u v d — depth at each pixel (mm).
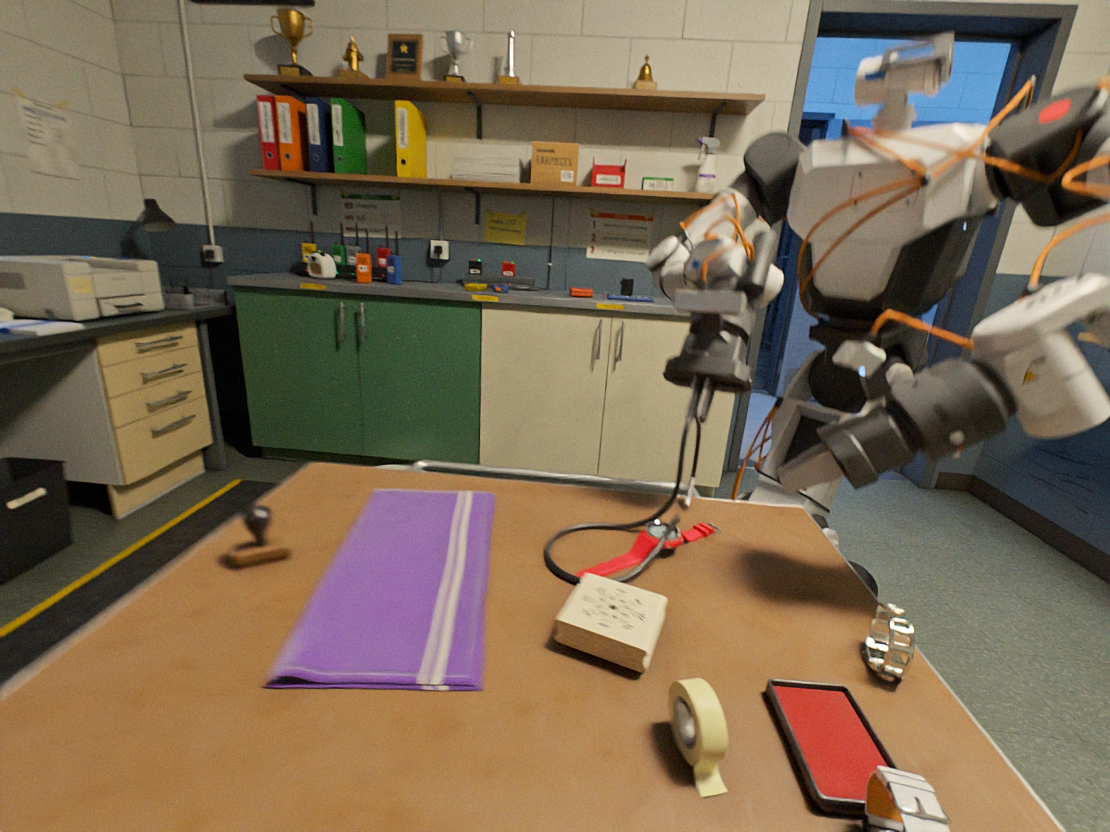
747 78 2259
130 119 2548
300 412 2451
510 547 646
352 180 2290
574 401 2315
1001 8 2098
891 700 452
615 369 2255
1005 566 2044
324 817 335
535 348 2259
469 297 2191
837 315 958
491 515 717
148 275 2022
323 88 2280
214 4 2358
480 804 348
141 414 1984
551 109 2362
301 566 585
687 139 2349
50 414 1884
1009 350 492
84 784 346
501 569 601
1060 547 2173
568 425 2351
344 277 2483
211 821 329
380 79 2172
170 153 2570
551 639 499
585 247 2530
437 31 2314
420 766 371
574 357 2255
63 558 1749
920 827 295
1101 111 646
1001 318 514
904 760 398
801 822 349
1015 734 1298
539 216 2504
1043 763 1225
